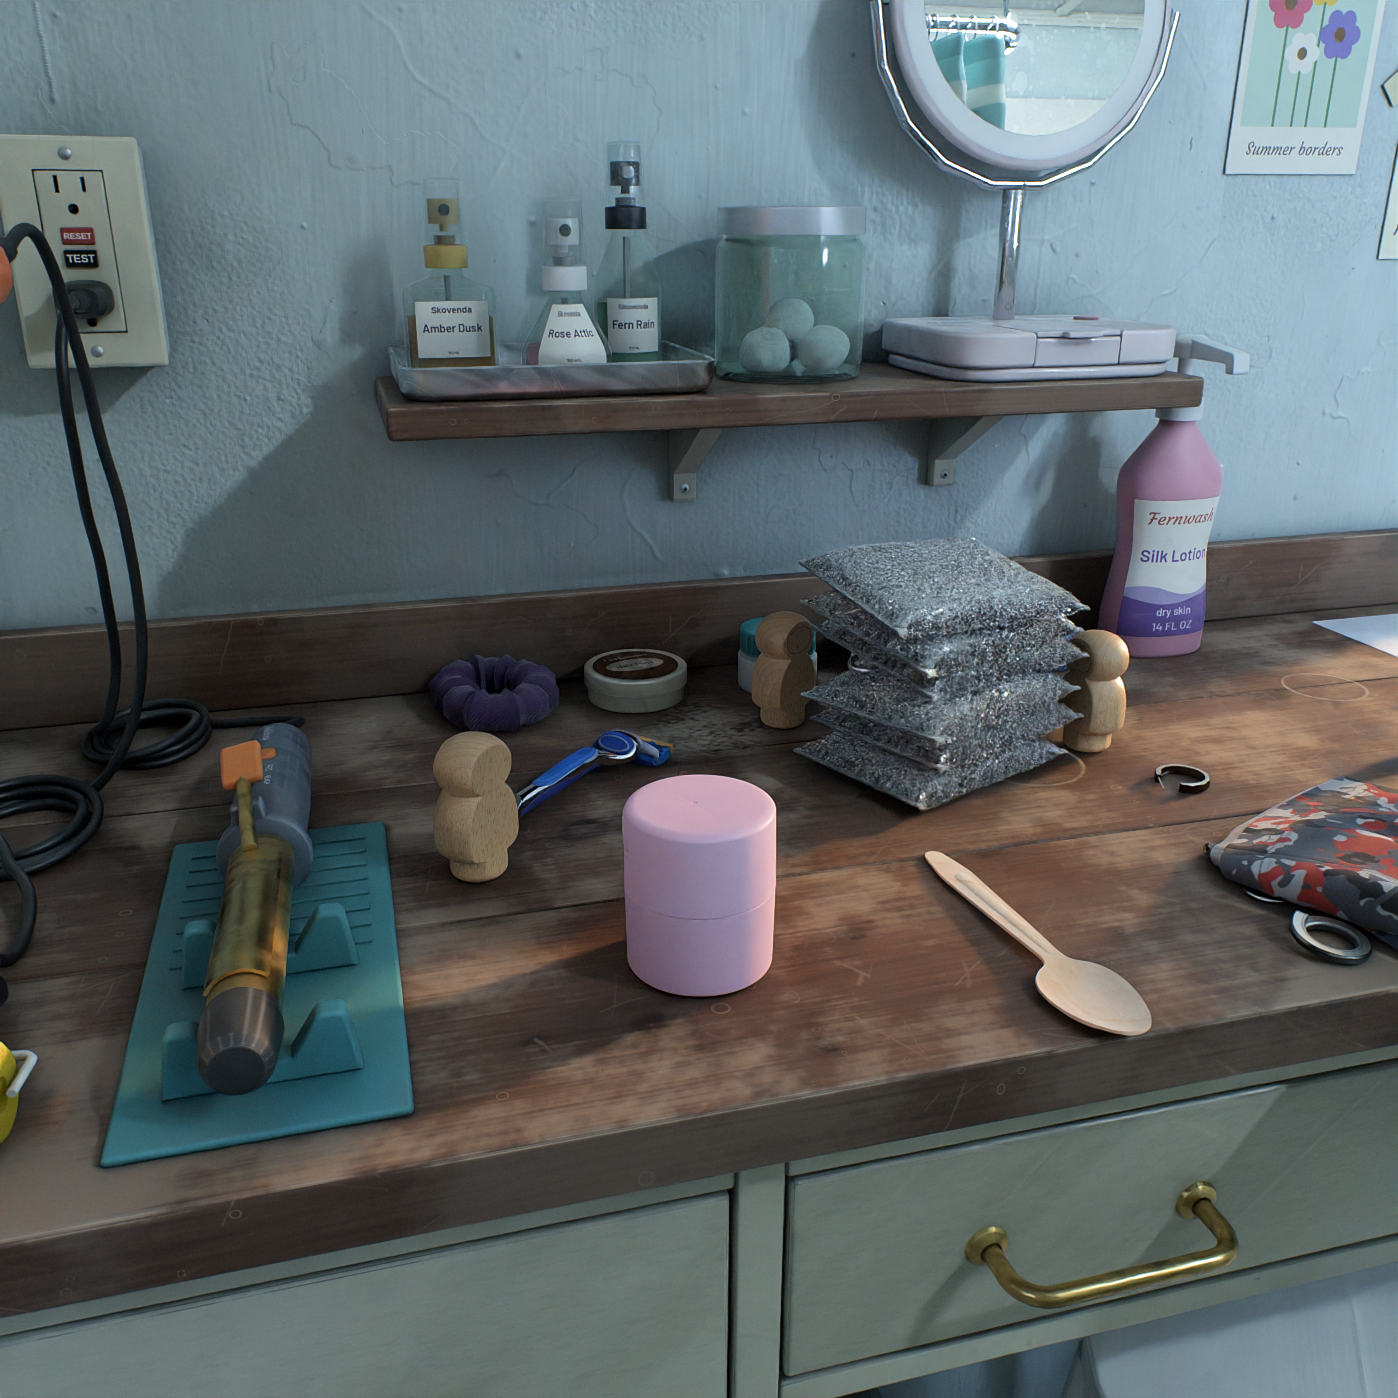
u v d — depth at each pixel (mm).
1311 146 874
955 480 891
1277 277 904
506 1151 423
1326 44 852
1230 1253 521
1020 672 679
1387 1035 520
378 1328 458
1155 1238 554
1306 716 788
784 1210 500
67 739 752
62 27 665
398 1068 456
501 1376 482
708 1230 484
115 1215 395
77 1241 392
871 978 517
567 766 671
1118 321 803
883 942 543
